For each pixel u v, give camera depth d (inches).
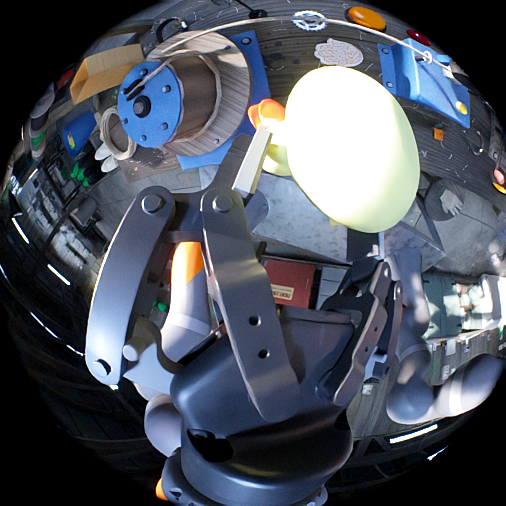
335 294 3.22
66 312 72.94
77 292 161.81
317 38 4.66
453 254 42.66
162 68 3.95
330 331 1.98
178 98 5.84
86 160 35.43
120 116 6.59
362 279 3.03
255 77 9.18
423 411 4.67
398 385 9.73
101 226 163.78
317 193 2.01
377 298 2.23
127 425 39.62
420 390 6.98
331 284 61.47
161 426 4.14
